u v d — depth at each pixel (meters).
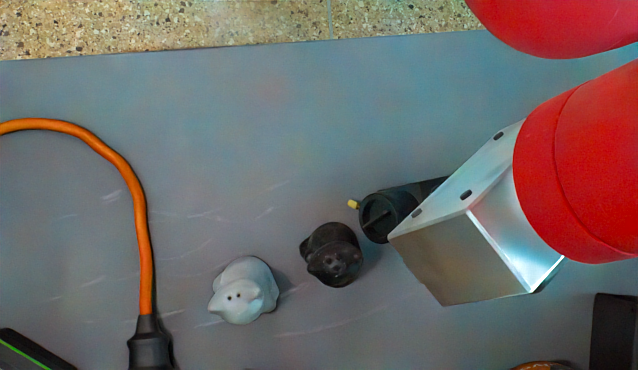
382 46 0.708
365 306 0.697
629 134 0.297
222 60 0.694
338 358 0.693
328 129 0.701
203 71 0.692
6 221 0.671
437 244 0.397
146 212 0.683
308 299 0.693
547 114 0.349
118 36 1.490
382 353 0.697
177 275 0.683
